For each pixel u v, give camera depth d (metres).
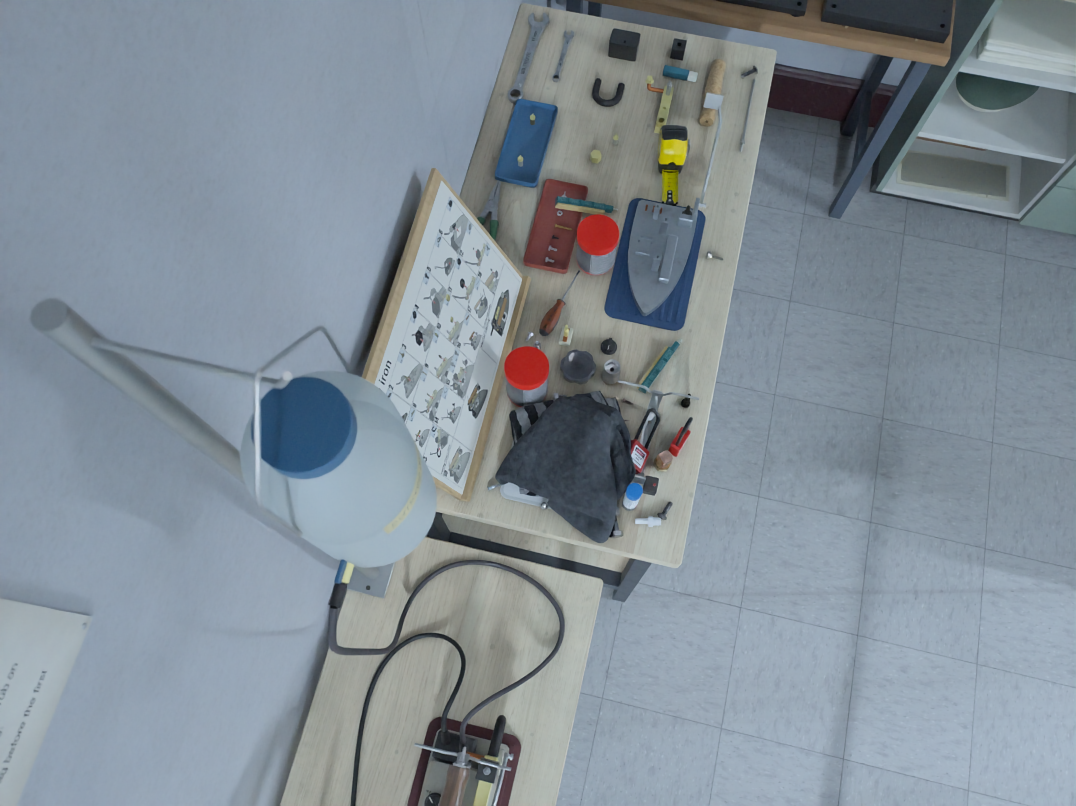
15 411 0.572
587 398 1.489
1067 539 2.305
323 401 0.610
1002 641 2.218
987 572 2.277
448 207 1.366
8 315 0.546
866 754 2.129
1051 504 2.337
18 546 0.605
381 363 1.241
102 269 0.629
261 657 1.148
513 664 1.379
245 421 0.932
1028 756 2.126
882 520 2.325
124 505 0.730
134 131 0.630
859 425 2.415
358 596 1.416
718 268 1.616
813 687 2.182
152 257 0.689
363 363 1.304
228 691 1.058
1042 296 2.547
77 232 0.593
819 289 2.558
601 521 1.410
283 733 1.320
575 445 1.420
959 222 2.632
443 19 1.317
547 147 1.699
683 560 2.291
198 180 0.731
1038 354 2.485
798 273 2.576
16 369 0.564
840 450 2.391
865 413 2.427
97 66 0.576
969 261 2.587
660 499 1.468
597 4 2.481
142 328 0.697
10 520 0.591
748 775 2.114
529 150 1.703
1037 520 2.323
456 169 1.605
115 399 0.682
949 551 2.296
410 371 1.304
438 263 1.351
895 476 2.365
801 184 2.680
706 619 2.239
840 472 2.370
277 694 1.249
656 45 1.791
